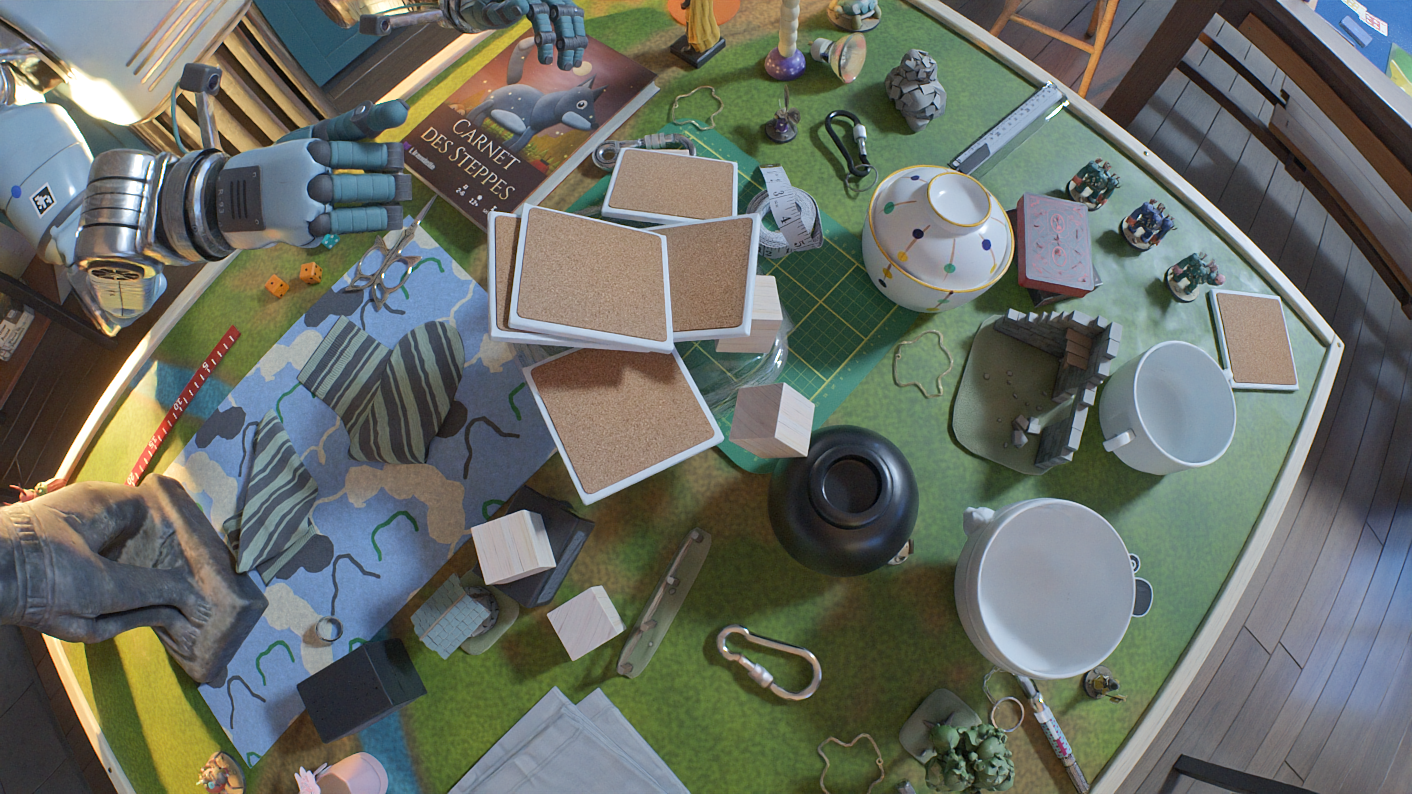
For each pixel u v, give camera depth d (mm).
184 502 461
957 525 466
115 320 420
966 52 600
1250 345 493
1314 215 1553
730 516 473
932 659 438
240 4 582
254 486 467
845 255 530
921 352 507
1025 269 491
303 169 265
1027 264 491
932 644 441
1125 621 356
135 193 268
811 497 384
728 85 591
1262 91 1489
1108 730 414
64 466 488
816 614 451
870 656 441
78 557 291
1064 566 418
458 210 556
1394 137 830
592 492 370
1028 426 479
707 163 498
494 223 377
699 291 397
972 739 351
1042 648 395
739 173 556
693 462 486
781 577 459
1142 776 1147
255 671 439
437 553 467
